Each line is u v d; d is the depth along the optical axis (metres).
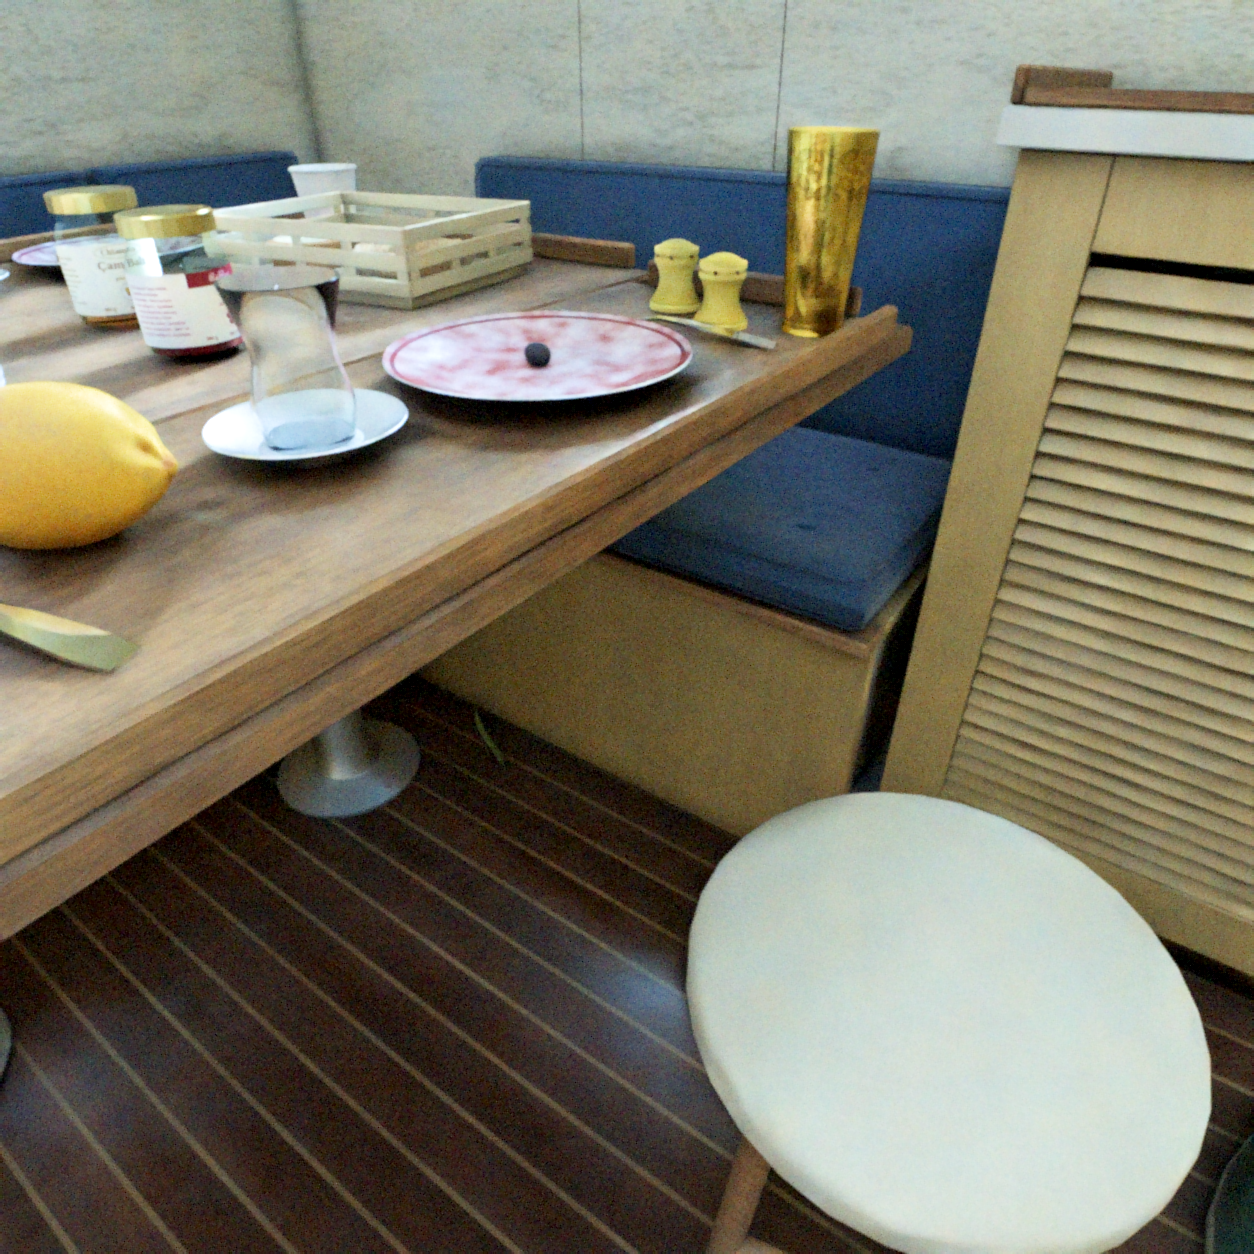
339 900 1.105
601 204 1.331
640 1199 0.806
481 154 1.521
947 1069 0.463
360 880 1.133
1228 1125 0.855
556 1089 0.897
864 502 1.040
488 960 1.030
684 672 1.106
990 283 1.055
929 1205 0.412
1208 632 0.782
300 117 1.703
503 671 1.351
